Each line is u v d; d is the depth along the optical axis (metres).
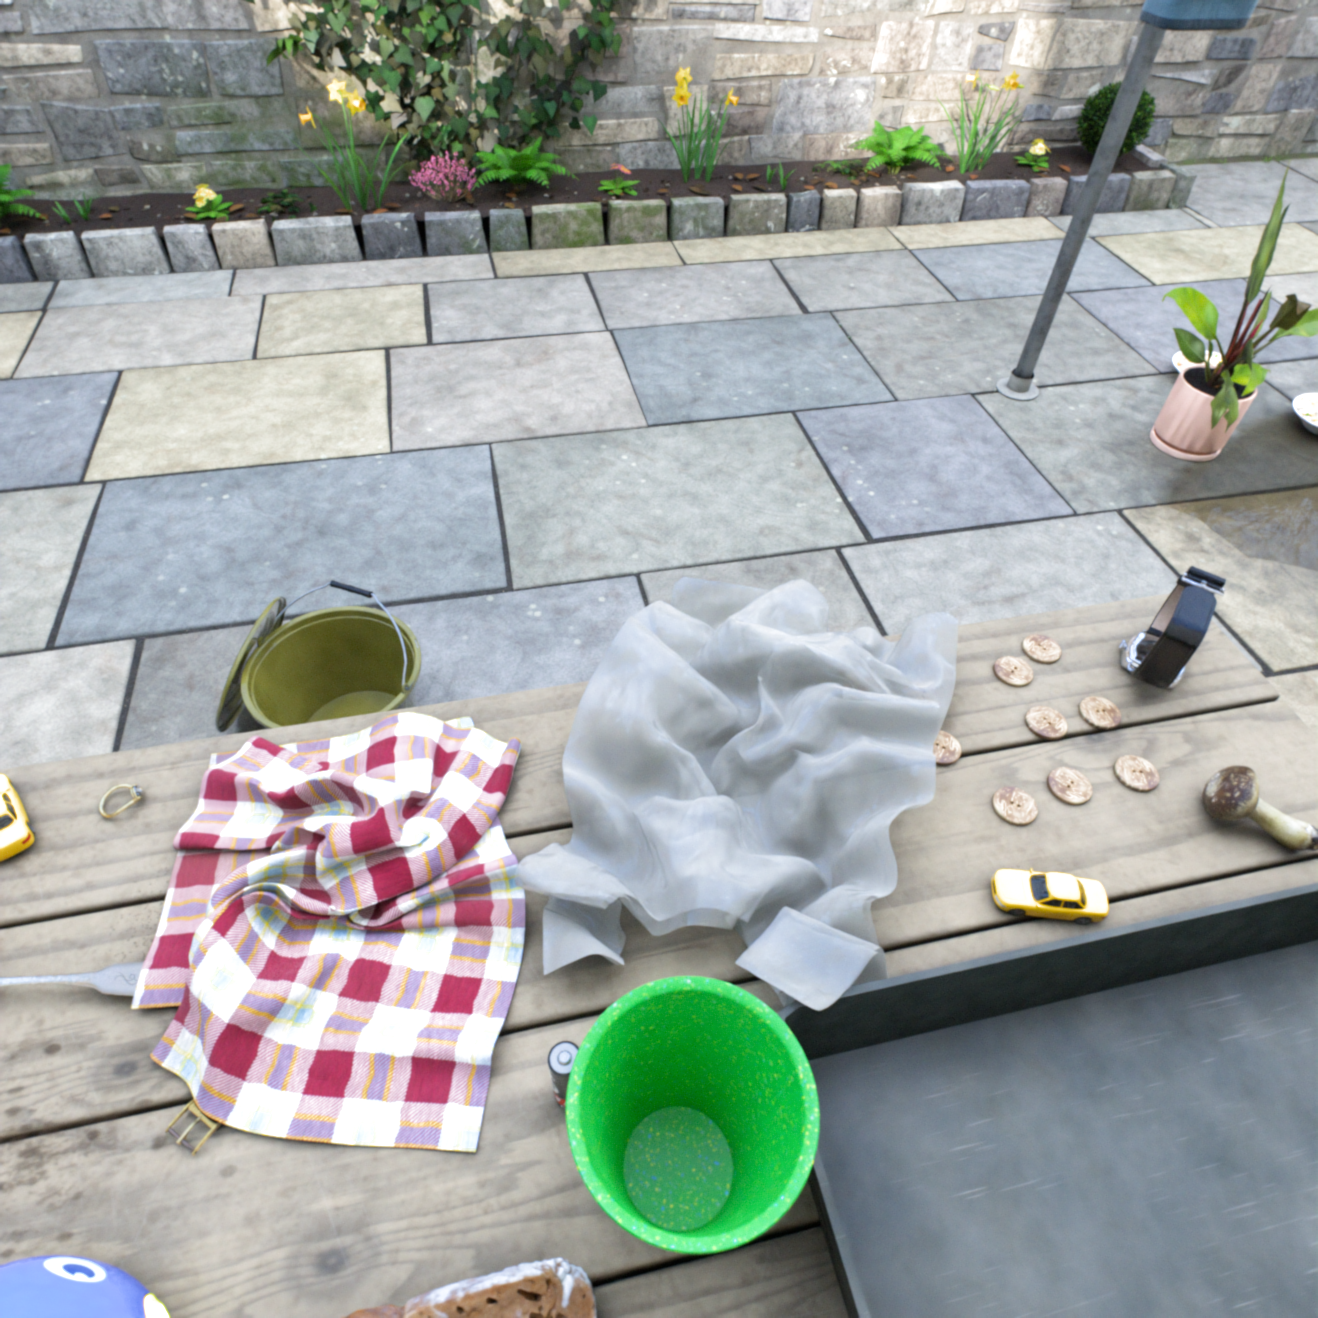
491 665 1.692
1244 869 0.469
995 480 2.150
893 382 2.455
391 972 0.413
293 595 1.809
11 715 1.580
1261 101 3.636
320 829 0.420
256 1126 0.367
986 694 0.546
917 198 3.178
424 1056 0.384
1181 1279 0.339
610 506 2.039
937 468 2.179
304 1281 0.335
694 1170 0.357
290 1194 0.354
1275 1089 0.388
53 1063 0.386
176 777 0.489
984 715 0.535
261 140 2.964
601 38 2.919
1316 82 3.629
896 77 3.255
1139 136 3.327
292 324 2.587
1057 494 2.117
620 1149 0.353
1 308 2.606
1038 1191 0.359
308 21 2.722
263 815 0.470
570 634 1.755
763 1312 0.332
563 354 2.511
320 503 2.019
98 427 2.212
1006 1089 0.385
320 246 2.851
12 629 1.723
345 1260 0.340
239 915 0.403
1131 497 2.121
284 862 0.419
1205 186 3.586
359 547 1.917
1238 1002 0.414
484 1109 0.378
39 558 1.866
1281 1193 0.360
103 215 2.846
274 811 0.471
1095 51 3.346
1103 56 3.366
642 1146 0.363
